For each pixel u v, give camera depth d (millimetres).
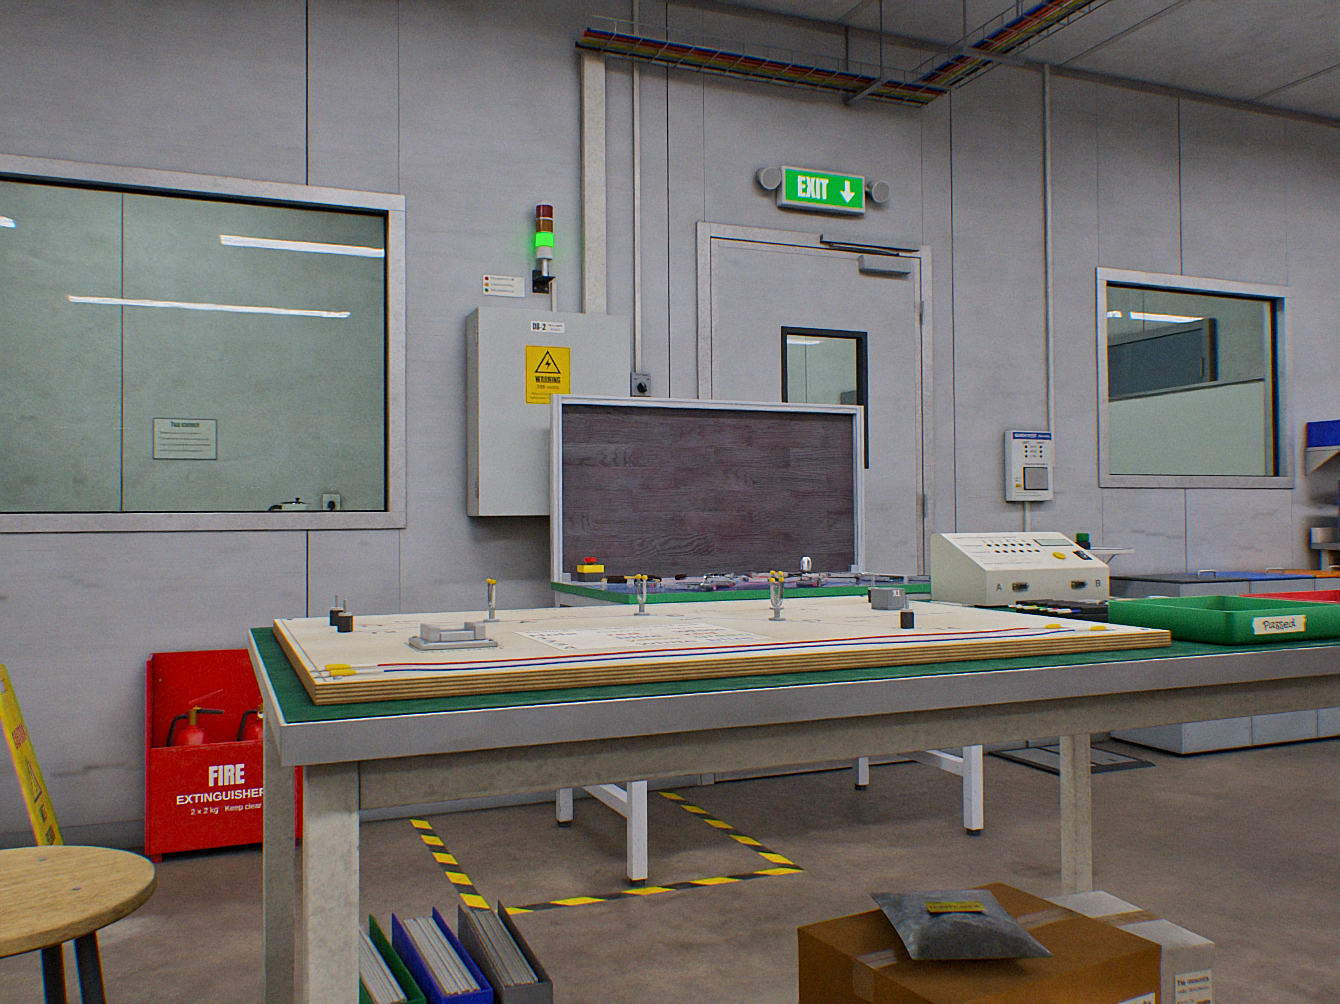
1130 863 3202
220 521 3546
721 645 1159
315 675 959
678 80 4207
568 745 959
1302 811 3745
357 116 3746
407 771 906
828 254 4433
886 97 4494
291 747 835
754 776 4256
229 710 3522
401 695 937
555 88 4018
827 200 4389
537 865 3223
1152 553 5072
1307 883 3019
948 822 3642
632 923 2758
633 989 2373
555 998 2331
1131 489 5032
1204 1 4301
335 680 928
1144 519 5058
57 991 1299
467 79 3894
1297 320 5470
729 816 3734
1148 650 1236
